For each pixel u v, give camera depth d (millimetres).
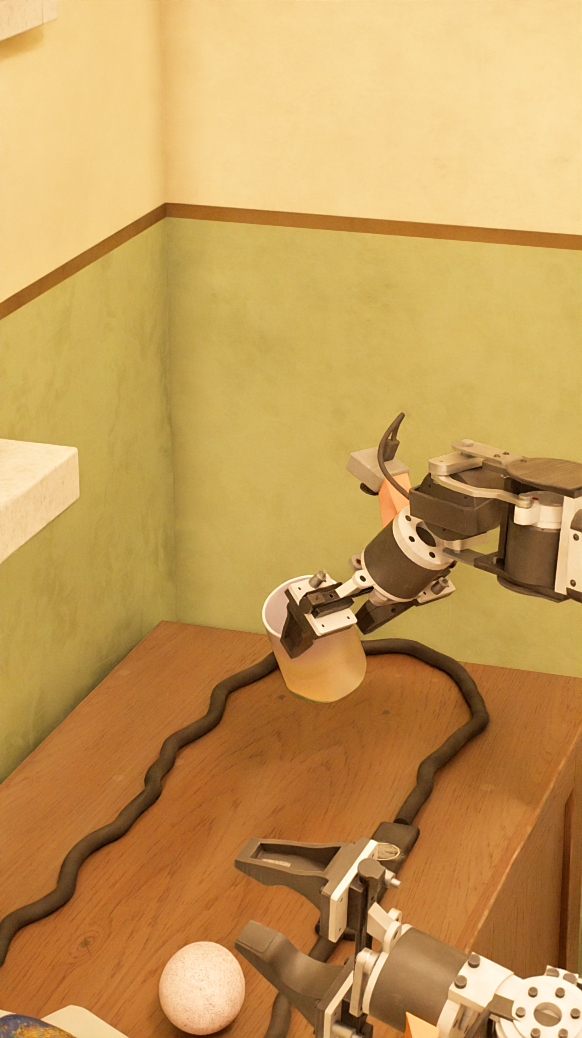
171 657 2193
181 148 2183
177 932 1739
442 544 1805
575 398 2141
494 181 2095
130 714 2081
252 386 2245
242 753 2009
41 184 1942
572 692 2118
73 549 2093
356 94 2109
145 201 2161
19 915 1739
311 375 2220
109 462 2149
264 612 1903
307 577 1919
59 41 1943
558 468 1713
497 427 2176
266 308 2211
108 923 1751
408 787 1950
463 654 2271
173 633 2244
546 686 2130
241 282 2210
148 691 2125
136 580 2248
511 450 2180
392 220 2139
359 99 2110
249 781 1961
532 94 2056
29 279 1941
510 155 2082
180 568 2342
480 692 2119
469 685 2101
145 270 2178
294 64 2118
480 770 1978
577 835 2160
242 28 2122
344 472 2245
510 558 1718
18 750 2029
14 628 1992
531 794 1937
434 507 1762
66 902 1780
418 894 1788
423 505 1770
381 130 2113
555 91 2048
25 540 1601
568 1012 1282
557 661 2241
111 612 2196
